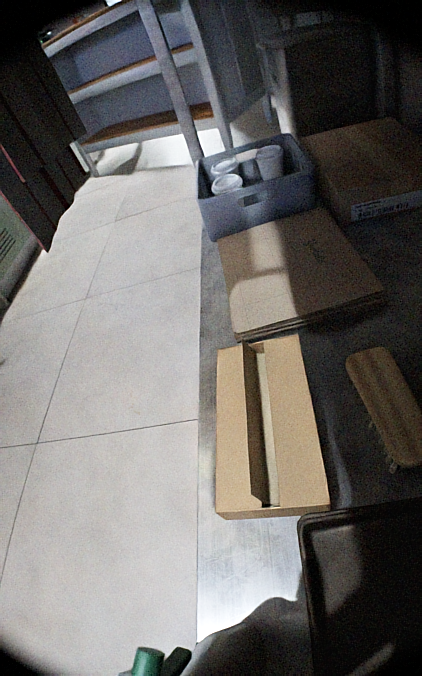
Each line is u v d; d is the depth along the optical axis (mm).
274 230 745
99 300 1204
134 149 2451
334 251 638
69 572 616
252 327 576
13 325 1294
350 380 477
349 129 860
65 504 718
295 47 800
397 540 334
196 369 856
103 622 540
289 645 311
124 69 1492
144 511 658
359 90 885
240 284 659
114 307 1146
